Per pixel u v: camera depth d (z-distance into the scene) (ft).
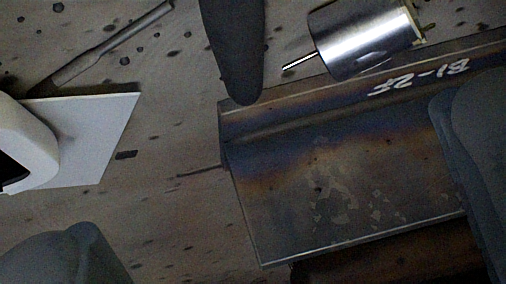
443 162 1.436
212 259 1.870
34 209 1.545
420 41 1.238
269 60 1.360
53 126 1.326
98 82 1.305
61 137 1.354
